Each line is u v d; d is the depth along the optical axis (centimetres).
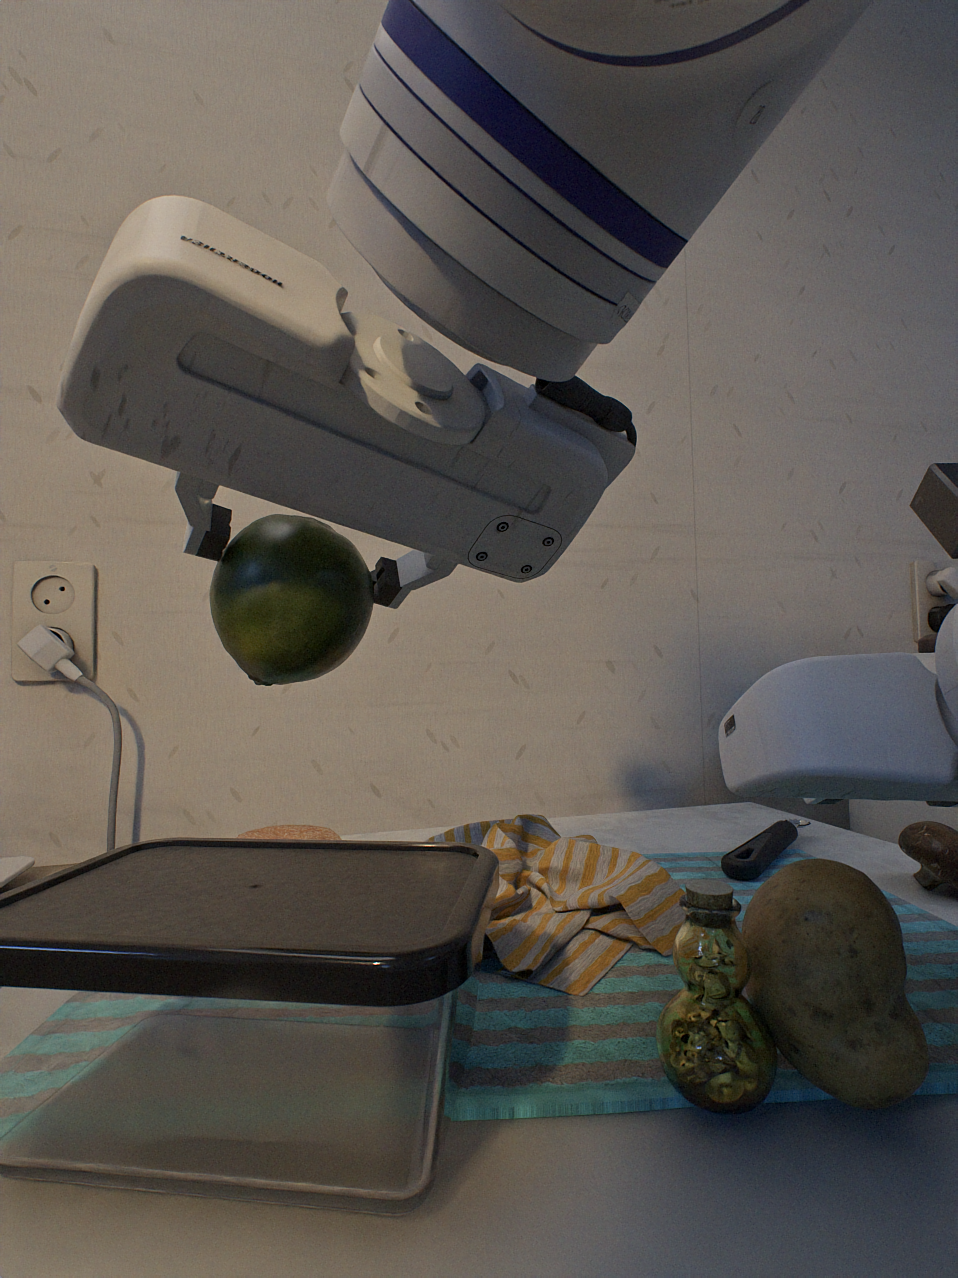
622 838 58.8
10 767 62.9
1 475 64.1
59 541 65.1
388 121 15.4
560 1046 25.8
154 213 18.5
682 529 83.6
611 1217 18.2
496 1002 29.3
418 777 73.1
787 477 88.2
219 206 70.8
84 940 17.9
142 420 20.6
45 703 64.0
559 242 15.7
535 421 24.1
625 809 79.4
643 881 36.8
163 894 22.3
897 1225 17.8
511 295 16.6
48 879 23.4
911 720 25.4
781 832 51.6
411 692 73.4
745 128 15.1
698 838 58.3
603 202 15.2
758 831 60.3
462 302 16.9
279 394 21.0
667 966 32.5
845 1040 21.1
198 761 67.3
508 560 28.9
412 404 21.1
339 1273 16.7
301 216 73.1
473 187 15.1
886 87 96.6
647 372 83.5
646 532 82.2
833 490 90.1
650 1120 22.1
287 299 18.8
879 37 96.7
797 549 88.0
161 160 69.5
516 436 23.8
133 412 20.3
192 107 70.7
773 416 88.2
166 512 67.8
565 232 15.6
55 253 66.4
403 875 23.9
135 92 69.2
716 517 85.0
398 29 14.9
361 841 27.9
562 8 9.7
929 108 98.6
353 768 71.3
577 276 16.5
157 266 16.7
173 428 21.0
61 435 65.6
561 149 14.4
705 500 84.7
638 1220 18.1
